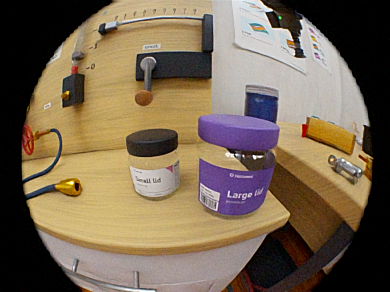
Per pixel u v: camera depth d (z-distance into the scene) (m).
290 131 0.313
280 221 0.125
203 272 0.175
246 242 0.152
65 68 0.176
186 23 0.214
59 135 0.208
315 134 0.242
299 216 0.195
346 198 0.072
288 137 0.247
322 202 0.146
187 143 0.338
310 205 0.172
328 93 0.520
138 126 0.297
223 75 0.409
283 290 0.134
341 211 0.076
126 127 0.291
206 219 0.131
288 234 0.840
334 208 0.087
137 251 0.098
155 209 0.141
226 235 0.112
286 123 0.459
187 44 0.241
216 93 0.431
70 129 0.250
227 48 0.368
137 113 0.285
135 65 0.239
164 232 0.114
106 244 0.090
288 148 0.182
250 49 0.375
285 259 0.609
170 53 0.231
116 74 0.236
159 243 0.102
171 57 0.236
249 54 0.387
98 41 0.180
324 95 0.519
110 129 0.283
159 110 0.294
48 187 0.119
